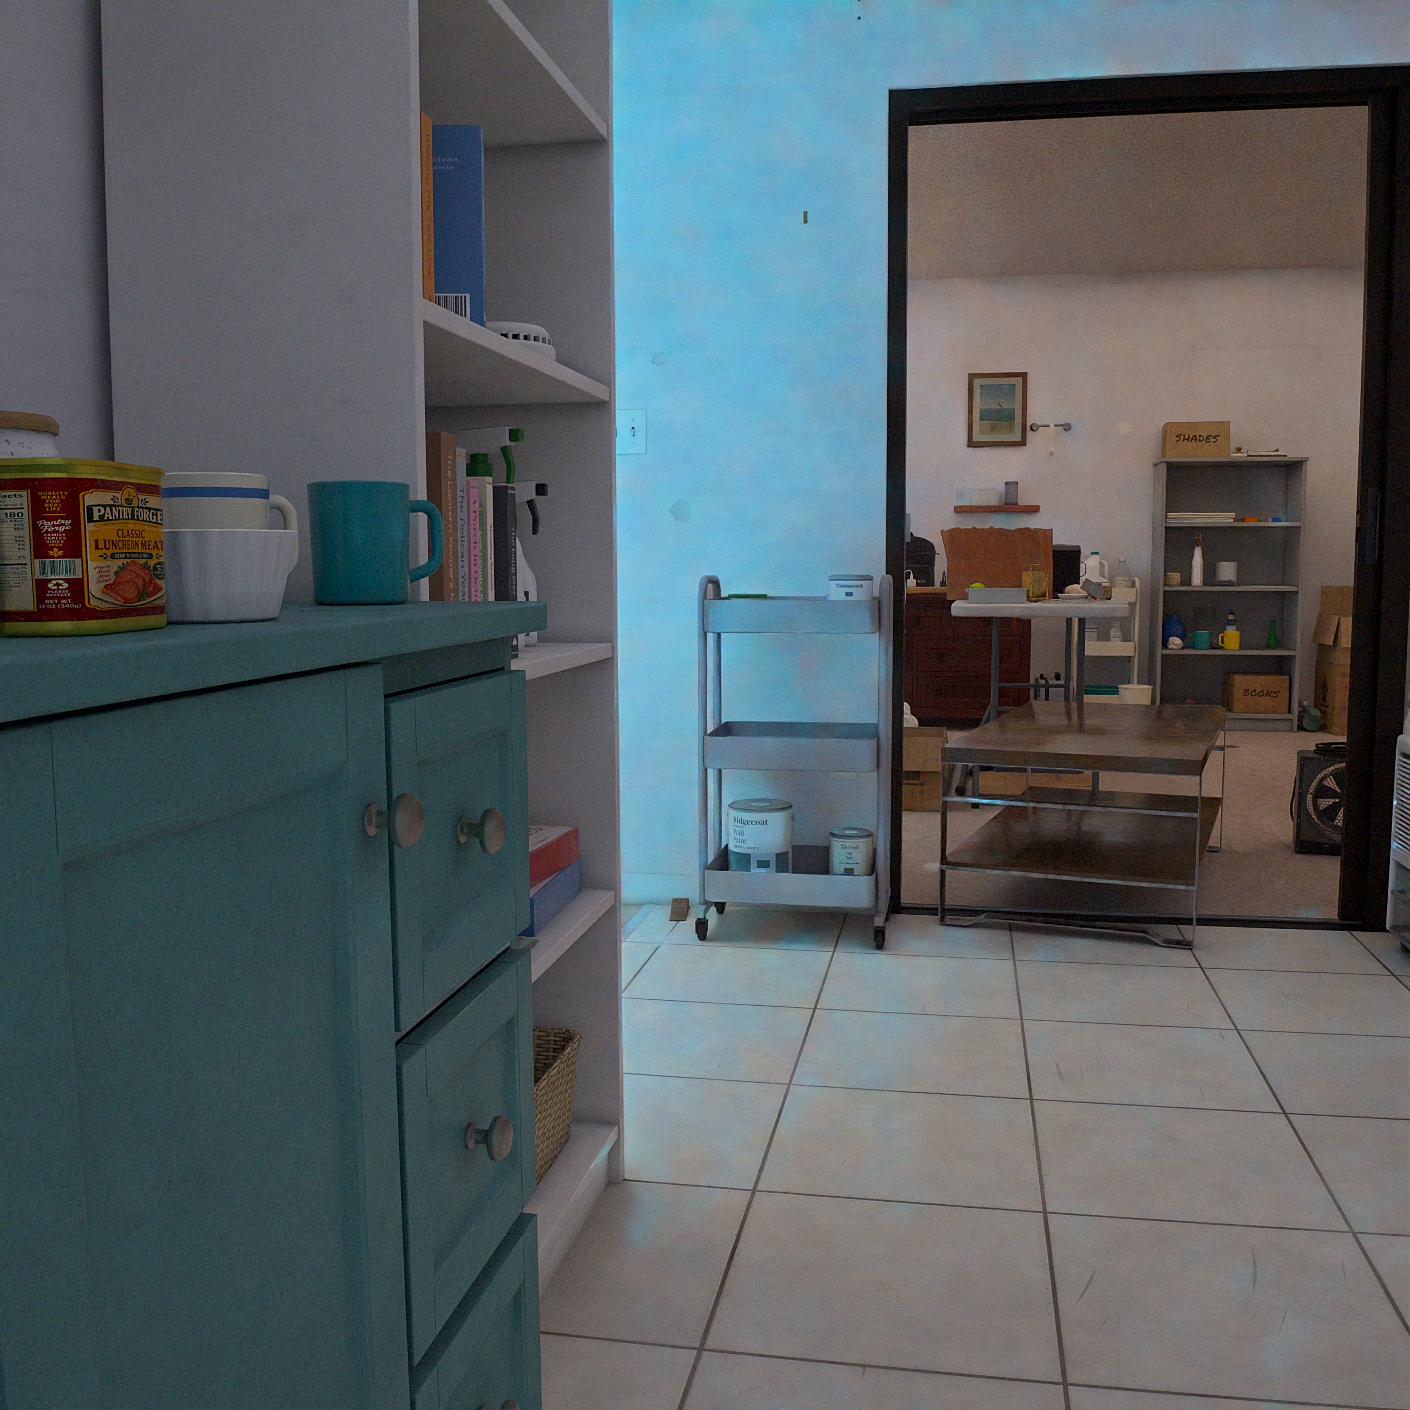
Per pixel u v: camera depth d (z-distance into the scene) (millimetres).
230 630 685
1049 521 7486
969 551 5164
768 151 3308
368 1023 844
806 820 3469
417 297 1177
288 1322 760
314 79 1166
